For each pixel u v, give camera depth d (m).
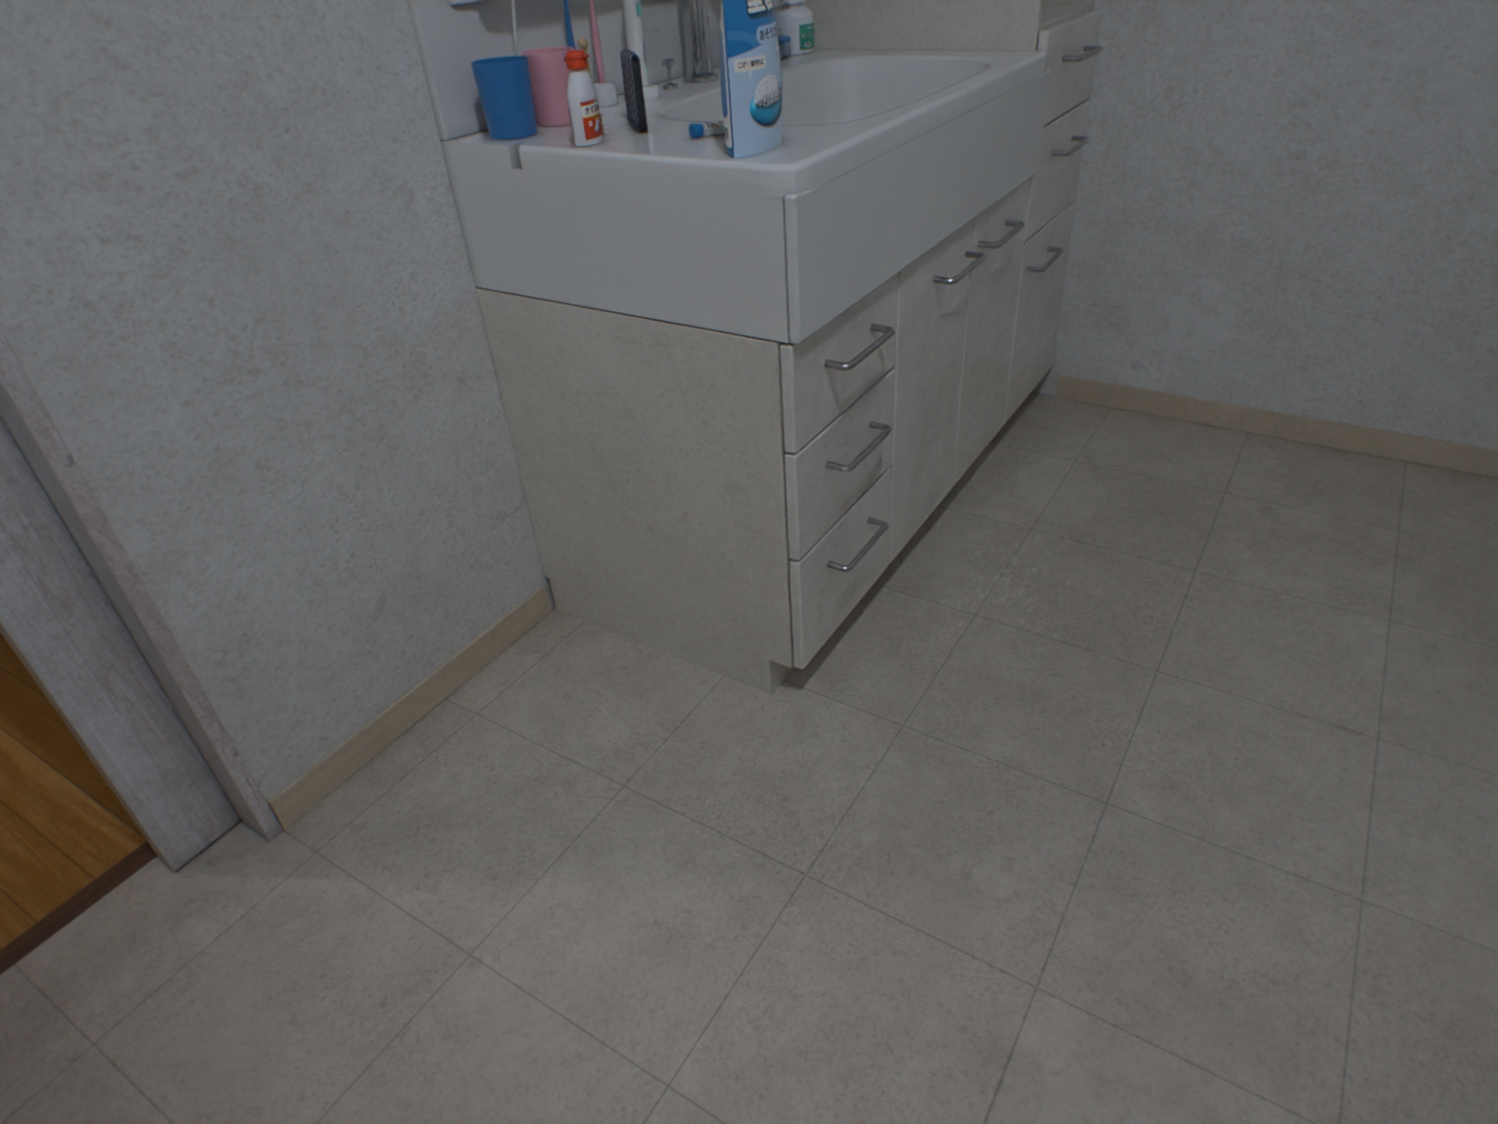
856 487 1.371
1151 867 1.160
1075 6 1.769
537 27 1.279
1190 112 1.802
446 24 1.157
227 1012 1.074
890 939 1.100
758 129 1.010
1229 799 1.238
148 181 0.934
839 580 1.413
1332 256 1.801
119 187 0.914
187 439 1.037
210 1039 1.048
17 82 0.824
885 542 1.544
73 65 0.856
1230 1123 0.916
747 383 1.147
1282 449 1.985
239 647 1.161
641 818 1.270
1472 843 1.161
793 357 1.094
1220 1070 0.957
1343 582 1.602
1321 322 1.870
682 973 1.080
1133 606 1.582
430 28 1.140
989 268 1.622
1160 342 2.061
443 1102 0.977
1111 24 1.795
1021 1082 0.959
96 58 0.869
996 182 1.499
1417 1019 0.987
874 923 1.118
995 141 1.444
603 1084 0.982
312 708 1.282
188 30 0.928
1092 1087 0.951
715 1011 1.040
